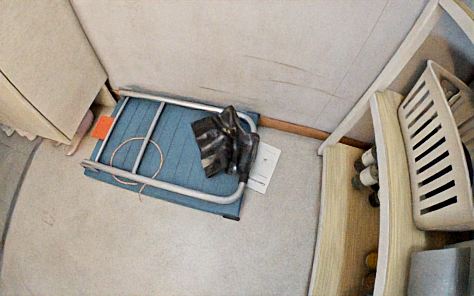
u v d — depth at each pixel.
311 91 0.675
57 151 0.852
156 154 0.714
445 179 0.254
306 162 0.864
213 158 0.669
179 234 0.734
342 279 0.583
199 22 0.530
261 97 0.772
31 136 0.849
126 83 0.858
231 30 0.536
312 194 0.808
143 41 0.624
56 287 0.602
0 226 0.667
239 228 0.750
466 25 0.148
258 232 0.745
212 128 0.731
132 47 0.655
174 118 0.776
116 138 0.736
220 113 0.704
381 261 0.327
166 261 0.692
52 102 0.557
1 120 0.685
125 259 0.684
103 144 0.704
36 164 0.819
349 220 0.667
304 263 0.698
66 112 0.637
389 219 0.346
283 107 0.791
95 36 0.618
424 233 0.321
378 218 0.668
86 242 0.696
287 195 0.805
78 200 0.764
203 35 0.570
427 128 0.321
